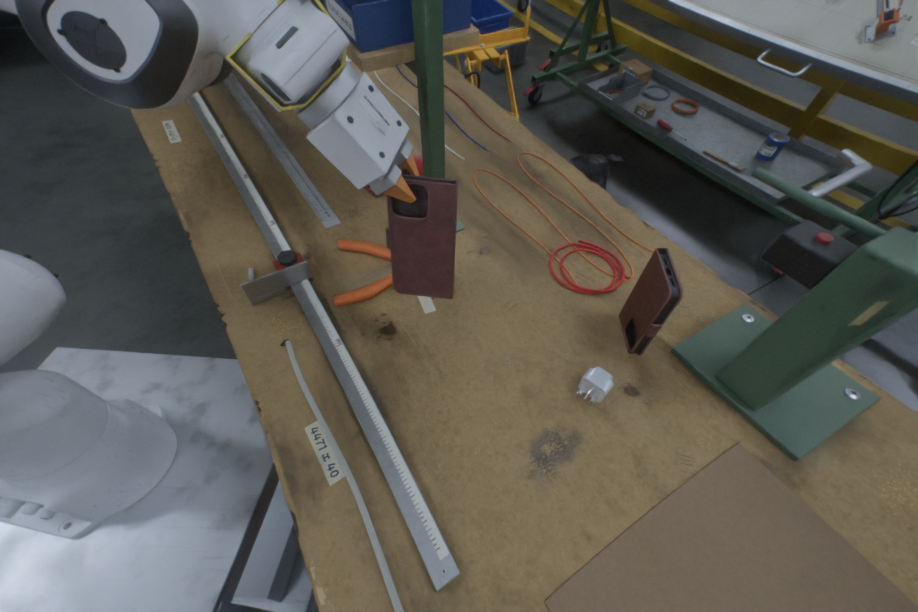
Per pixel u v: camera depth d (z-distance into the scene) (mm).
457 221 823
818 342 491
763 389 572
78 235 1956
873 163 2206
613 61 2797
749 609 479
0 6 417
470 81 2129
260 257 755
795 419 595
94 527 681
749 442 585
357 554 493
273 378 617
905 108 2060
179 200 834
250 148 942
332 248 774
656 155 2469
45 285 514
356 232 802
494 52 2128
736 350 655
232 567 653
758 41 1600
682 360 649
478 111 1071
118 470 658
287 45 338
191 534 673
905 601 495
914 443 598
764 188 2028
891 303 426
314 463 548
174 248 1931
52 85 2622
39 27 330
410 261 527
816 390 622
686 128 2323
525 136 1011
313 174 900
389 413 588
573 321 692
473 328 677
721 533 518
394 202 498
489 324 683
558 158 962
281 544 1042
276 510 1083
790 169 2112
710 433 589
